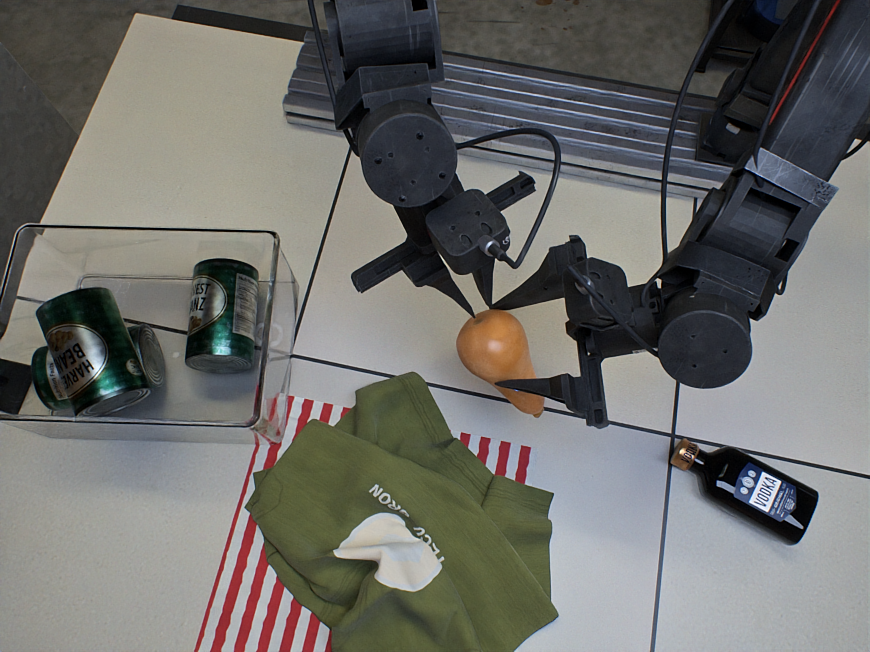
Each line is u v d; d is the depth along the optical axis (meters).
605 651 0.671
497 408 0.753
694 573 0.695
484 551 0.684
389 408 0.744
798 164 0.460
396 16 0.429
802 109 0.448
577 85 0.849
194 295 0.719
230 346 0.694
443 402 0.756
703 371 0.474
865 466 0.731
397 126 0.410
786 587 0.690
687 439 0.741
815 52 0.439
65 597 0.689
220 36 0.927
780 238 0.474
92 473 0.731
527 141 0.822
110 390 0.614
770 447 0.738
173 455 0.737
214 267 0.720
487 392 0.759
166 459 0.736
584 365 0.571
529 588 0.672
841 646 0.672
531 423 0.747
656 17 1.827
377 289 0.801
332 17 0.437
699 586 0.691
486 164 0.858
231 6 1.845
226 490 0.724
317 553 0.675
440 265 0.534
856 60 0.430
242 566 0.698
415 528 0.696
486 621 0.671
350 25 0.428
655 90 0.899
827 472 0.729
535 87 0.848
